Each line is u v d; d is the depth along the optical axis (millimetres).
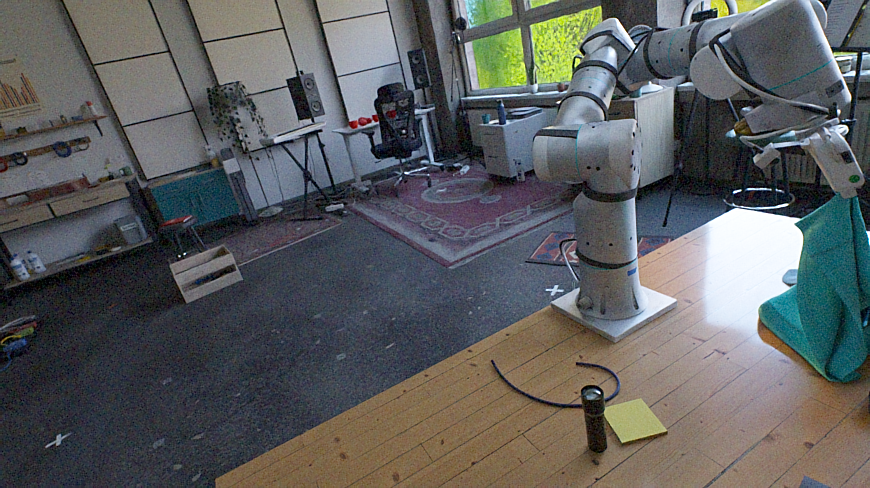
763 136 707
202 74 5173
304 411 2016
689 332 911
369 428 859
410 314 2597
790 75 670
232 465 1809
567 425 764
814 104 659
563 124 942
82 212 4975
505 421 801
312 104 5159
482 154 5917
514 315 2355
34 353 3251
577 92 990
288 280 3473
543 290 2521
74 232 4986
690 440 688
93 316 3674
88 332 3390
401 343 2344
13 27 4368
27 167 4669
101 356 2969
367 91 6017
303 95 5110
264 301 3210
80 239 5026
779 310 851
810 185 2927
